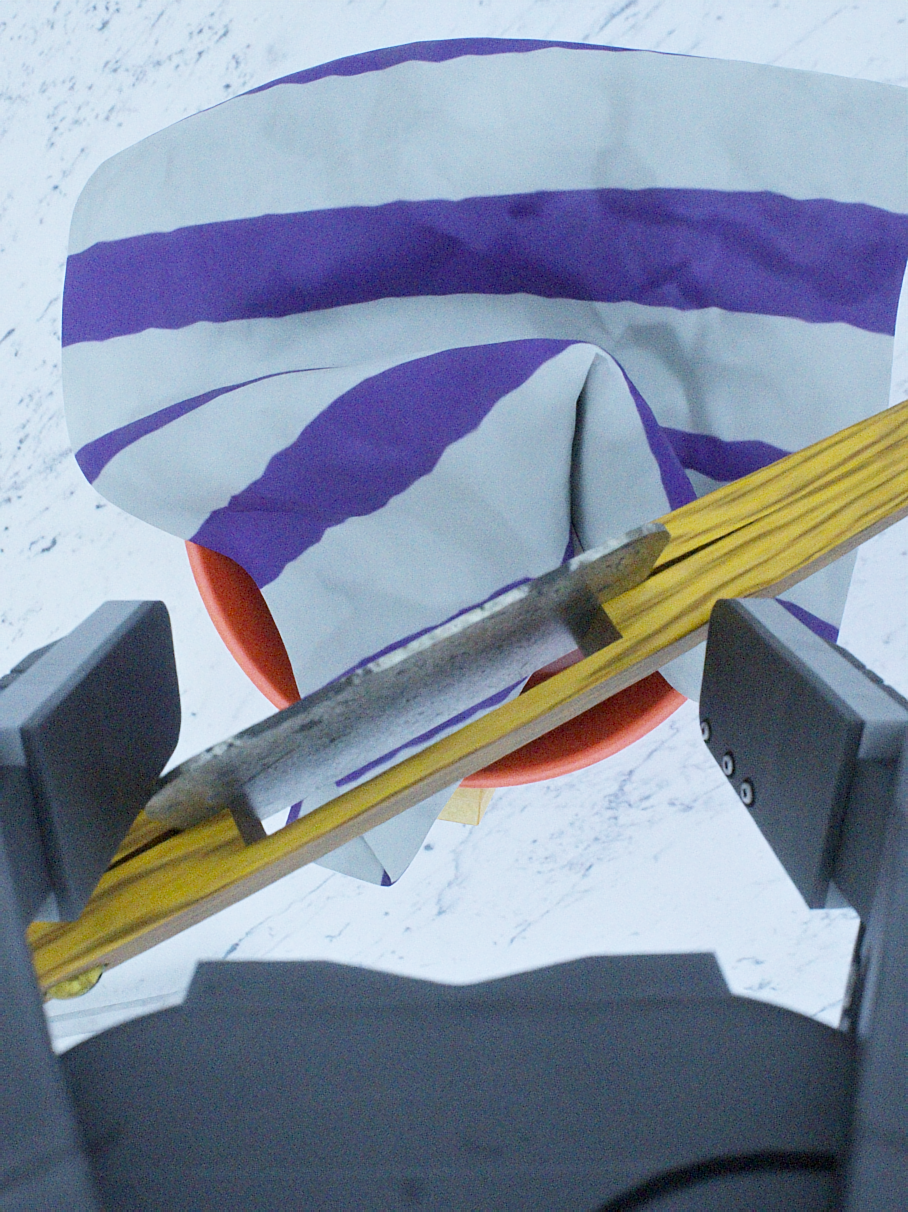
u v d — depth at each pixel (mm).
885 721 72
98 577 311
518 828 285
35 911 71
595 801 277
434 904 298
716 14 233
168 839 96
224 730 308
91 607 314
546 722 110
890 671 249
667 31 237
